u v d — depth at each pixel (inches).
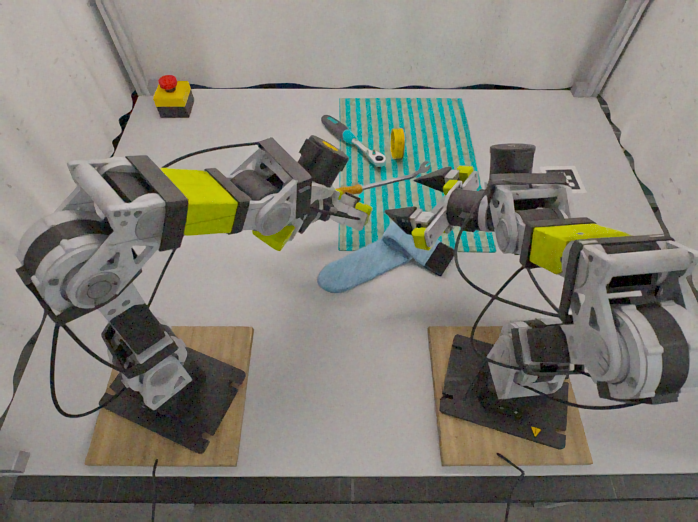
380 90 42.76
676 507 52.40
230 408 25.39
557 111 41.18
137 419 24.67
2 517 51.47
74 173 14.58
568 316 16.18
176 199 14.97
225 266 31.46
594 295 14.07
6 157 26.26
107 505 52.31
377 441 24.99
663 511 52.17
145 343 19.16
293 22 38.11
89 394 26.36
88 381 26.80
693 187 30.88
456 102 41.55
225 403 25.20
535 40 39.25
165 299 29.96
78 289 14.28
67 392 26.41
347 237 32.72
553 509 52.31
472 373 26.25
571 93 42.71
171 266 31.44
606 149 38.37
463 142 38.49
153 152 37.87
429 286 30.63
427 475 24.05
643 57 36.37
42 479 23.88
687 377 13.03
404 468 24.21
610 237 14.86
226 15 37.11
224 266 31.46
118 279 15.24
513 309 29.67
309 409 25.96
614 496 23.56
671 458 24.51
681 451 24.71
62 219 14.73
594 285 14.03
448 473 24.08
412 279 30.94
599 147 38.50
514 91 42.81
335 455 24.57
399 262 31.33
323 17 37.28
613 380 13.88
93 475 23.96
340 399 26.29
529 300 30.05
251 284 30.65
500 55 40.85
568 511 52.20
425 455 24.59
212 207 16.80
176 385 22.94
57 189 31.44
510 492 23.67
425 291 30.41
